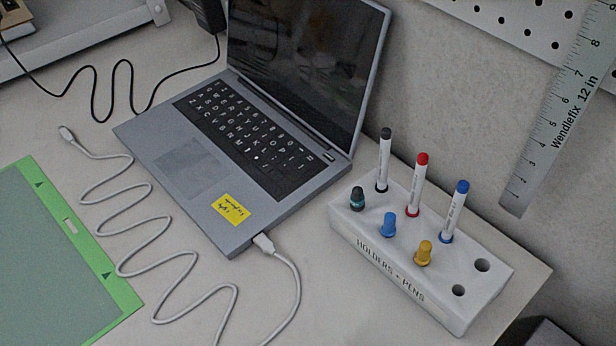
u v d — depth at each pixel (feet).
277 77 1.997
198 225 1.696
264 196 1.777
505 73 1.325
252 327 1.503
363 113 1.713
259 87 2.128
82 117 2.136
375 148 2.016
